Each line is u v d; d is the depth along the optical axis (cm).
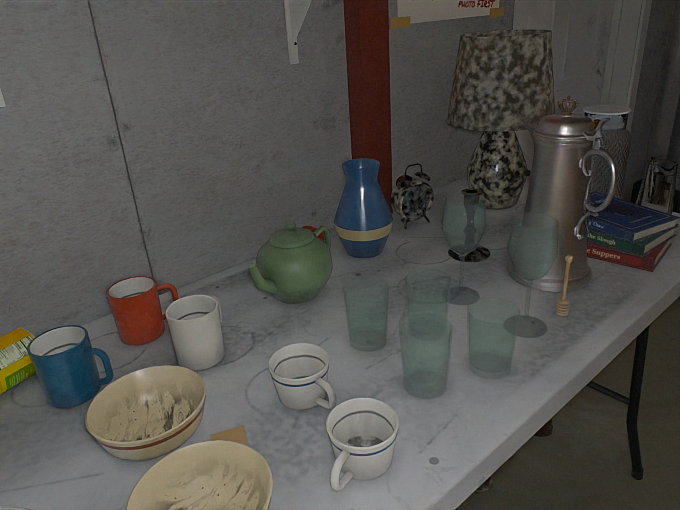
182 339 81.6
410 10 131.8
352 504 60.4
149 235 103.8
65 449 70.8
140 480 57.2
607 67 228.1
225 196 112.5
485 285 103.6
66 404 77.5
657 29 228.8
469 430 69.5
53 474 67.0
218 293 107.1
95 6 86.8
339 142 129.1
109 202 97.1
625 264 107.1
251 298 104.5
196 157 105.7
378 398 76.2
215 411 75.8
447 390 76.8
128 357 89.0
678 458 155.4
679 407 173.9
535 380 77.6
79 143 91.0
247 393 78.9
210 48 101.4
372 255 117.4
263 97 111.9
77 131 90.3
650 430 165.7
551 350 83.8
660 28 230.5
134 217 100.9
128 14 90.4
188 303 87.1
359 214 111.9
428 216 137.7
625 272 104.9
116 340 93.9
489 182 134.6
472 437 68.4
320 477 64.1
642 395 180.0
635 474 149.2
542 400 73.8
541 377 78.2
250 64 107.8
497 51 118.9
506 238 122.6
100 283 100.2
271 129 115.4
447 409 73.3
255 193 117.3
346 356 85.6
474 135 164.0
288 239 98.1
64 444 71.7
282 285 97.0
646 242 103.6
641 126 246.5
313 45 116.4
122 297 94.2
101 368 86.6
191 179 106.4
